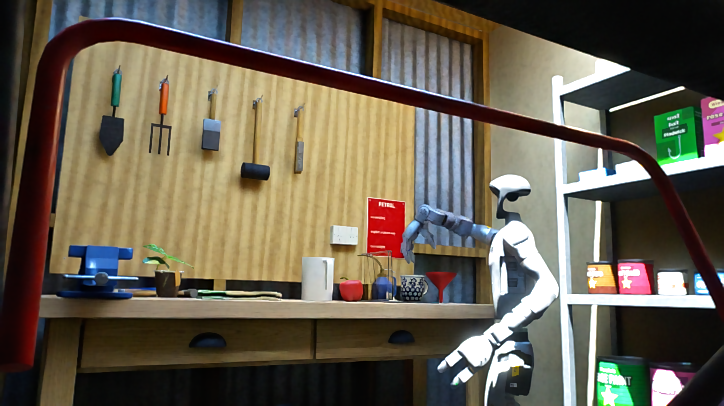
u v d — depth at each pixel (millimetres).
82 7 2068
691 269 1929
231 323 1590
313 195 2330
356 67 2631
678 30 154
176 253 2022
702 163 1634
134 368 1462
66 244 1851
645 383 1833
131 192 1974
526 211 2618
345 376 2393
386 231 2483
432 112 2831
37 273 172
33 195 182
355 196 2431
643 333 2056
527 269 1699
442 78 2902
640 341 2063
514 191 1876
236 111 2211
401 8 2706
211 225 2100
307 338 1699
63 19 2020
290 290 2312
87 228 1888
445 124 2860
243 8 2393
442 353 1941
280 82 2325
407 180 2582
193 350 1529
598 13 141
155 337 1485
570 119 2451
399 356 1869
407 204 2563
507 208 2728
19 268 169
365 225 2436
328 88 2437
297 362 1688
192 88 2135
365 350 1793
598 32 146
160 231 2005
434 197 2757
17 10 105
